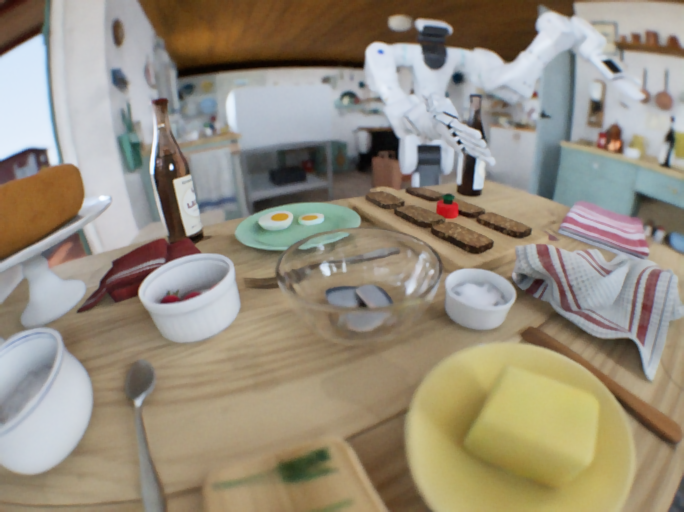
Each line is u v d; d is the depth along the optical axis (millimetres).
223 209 1631
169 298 231
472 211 422
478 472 113
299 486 110
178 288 263
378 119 4852
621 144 1167
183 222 375
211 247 392
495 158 3878
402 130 863
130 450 121
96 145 927
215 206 1570
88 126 871
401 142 1203
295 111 2473
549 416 108
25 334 122
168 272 251
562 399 114
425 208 464
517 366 169
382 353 209
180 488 108
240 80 3589
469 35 2453
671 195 908
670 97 844
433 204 484
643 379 144
